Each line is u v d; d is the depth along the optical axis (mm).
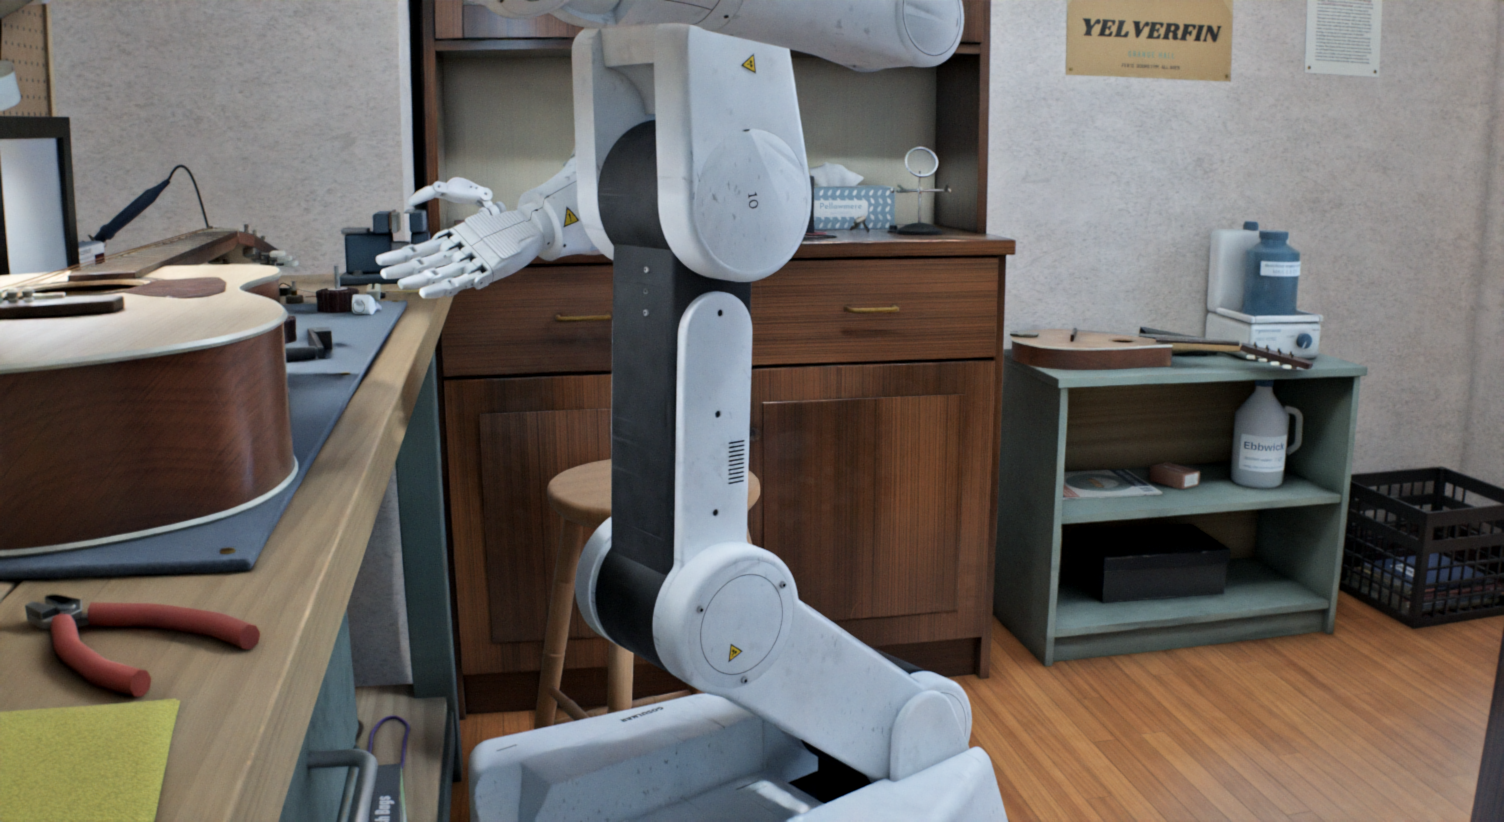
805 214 1259
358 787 638
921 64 1073
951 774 1459
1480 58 3006
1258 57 2887
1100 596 2833
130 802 406
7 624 562
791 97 1224
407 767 1896
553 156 2613
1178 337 2674
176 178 2026
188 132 2015
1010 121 2802
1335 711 2427
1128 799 2123
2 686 496
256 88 2024
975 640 2632
